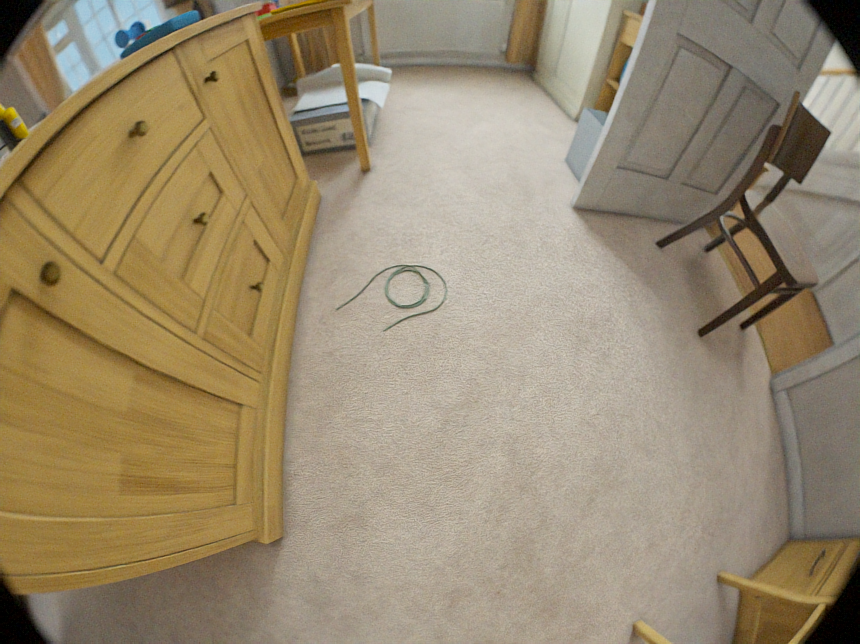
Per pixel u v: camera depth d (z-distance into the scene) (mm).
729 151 653
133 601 373
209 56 341
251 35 452
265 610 469
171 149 324
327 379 780
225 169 493
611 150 800
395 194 1115
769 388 684
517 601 499
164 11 1010
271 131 685
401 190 1126
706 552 467
